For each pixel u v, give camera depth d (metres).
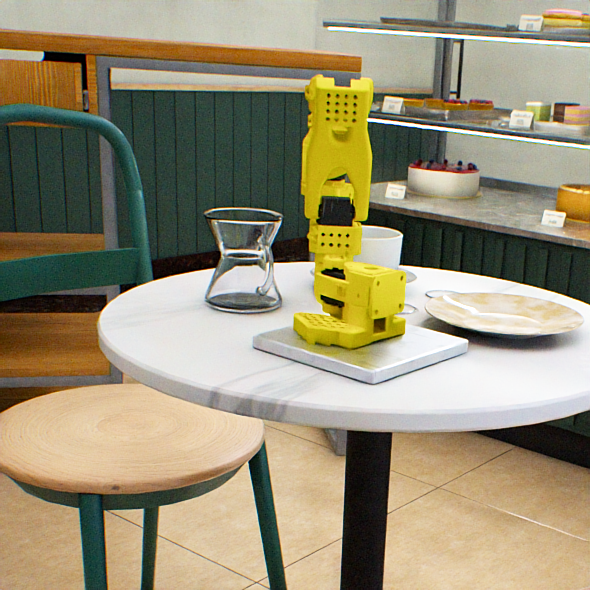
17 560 1.963
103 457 1.342
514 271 2.558
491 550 2.142
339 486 2.396
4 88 2.057
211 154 4.336
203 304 1.124
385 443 1.154
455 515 2.291
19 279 1.467
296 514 2.239
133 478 1.292
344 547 1.206
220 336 1.010
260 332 1.034
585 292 2.444
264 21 4.404
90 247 2.520
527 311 1.160
